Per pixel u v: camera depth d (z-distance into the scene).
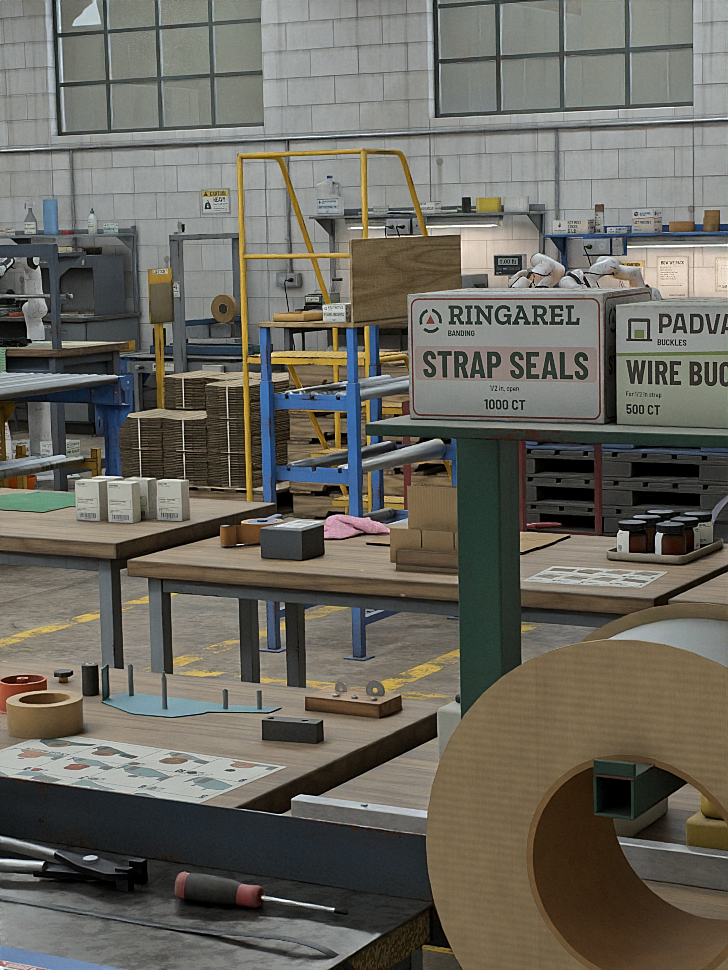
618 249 14.166
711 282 14.260
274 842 2.397
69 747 3.017
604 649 1.875
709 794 1.843
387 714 3.170
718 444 1.830
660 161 14.331
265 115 15.801
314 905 2.273
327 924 2.241
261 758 2.934
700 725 1.839
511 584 2.187
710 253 14.238
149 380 16.615
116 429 10.601
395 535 4.954
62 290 16.723
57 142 16.765
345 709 3.177
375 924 2.238
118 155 16.495
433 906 2.307
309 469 7.814
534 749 1.921
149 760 2.935
